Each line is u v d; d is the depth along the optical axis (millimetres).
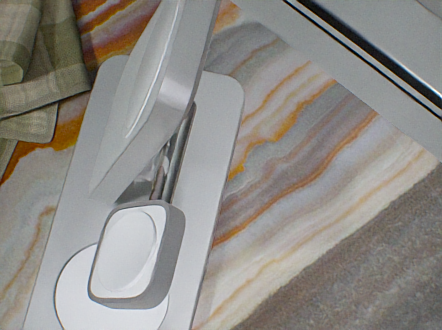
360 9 456
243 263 402
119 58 423
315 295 397
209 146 408
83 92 430
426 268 402
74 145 421
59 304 384
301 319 394
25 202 411
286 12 446
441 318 394
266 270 401
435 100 446
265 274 401
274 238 406
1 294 397
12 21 416
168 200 312
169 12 324
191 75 293
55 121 425
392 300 397
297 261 403
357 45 460
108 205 398
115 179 354
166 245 293
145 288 289
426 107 440
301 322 393
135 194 400
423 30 453
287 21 444
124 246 305
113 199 378
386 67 456
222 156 406
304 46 440
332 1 458
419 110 429
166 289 291
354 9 456
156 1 447
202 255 391
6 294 397
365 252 404
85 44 438
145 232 299
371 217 410
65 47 426
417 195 413
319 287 399
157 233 296
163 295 291
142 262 294
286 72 434
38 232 406
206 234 394
